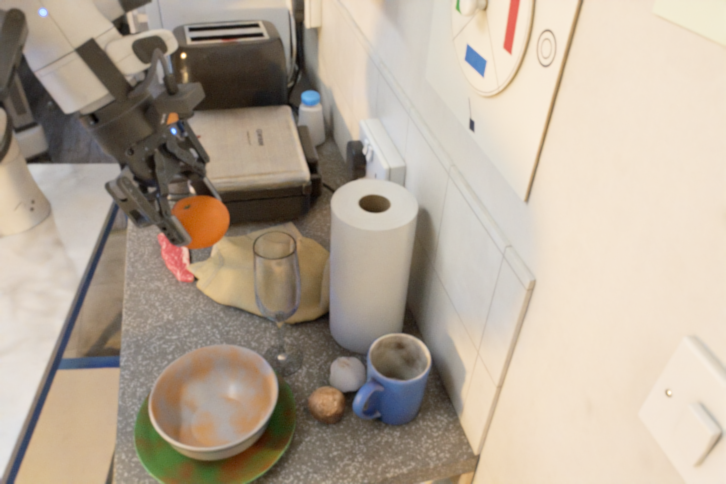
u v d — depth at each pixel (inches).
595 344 18.63
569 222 19.13
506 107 21.70
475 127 24.44
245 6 55.12
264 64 49.90
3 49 15.51
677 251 14.72
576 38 17.50
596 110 17.05
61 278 42.39
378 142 35.28
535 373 22.70
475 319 26.87
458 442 29.67
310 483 27.69
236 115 46.15
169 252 39.12
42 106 127.91
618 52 15.83
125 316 35.16
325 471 28.18
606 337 18.02
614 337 17.64
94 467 55.10
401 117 33.29
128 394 31.01
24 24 15.76
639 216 15.89
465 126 25.38
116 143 23.29
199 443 28.33
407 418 29.94
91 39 21.33
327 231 42.15
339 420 30.35
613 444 18.41
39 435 57.36
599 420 18.97
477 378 27.57
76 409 59.74
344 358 31.50
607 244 17.38
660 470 16.43
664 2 13.97
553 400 21.64
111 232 96.30
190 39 49.36
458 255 27.82
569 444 20.96
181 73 48.77
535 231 21.29
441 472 29.22
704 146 13.48
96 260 45.73
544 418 22.48
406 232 28.91
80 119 23.15
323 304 35.37
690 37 13.46
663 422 15.50
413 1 29.97
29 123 100.47
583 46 17.24
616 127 16.31
